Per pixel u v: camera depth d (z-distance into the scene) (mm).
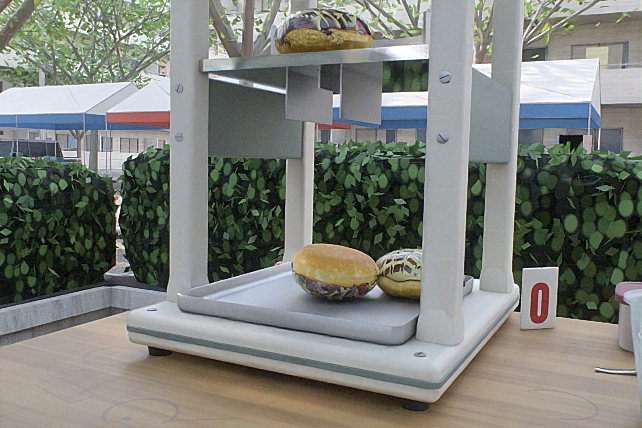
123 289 2037
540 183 1471
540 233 1488
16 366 577
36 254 1877
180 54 634
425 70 597
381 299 682
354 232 1685
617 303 1420
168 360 604
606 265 1428
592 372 596
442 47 510
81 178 2022
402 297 681
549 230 1478
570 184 1441
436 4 510
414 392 479
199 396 515
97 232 2083
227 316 587
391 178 1652
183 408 490
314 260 655
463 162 518
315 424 465
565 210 1454
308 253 669
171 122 646
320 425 464
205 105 652
